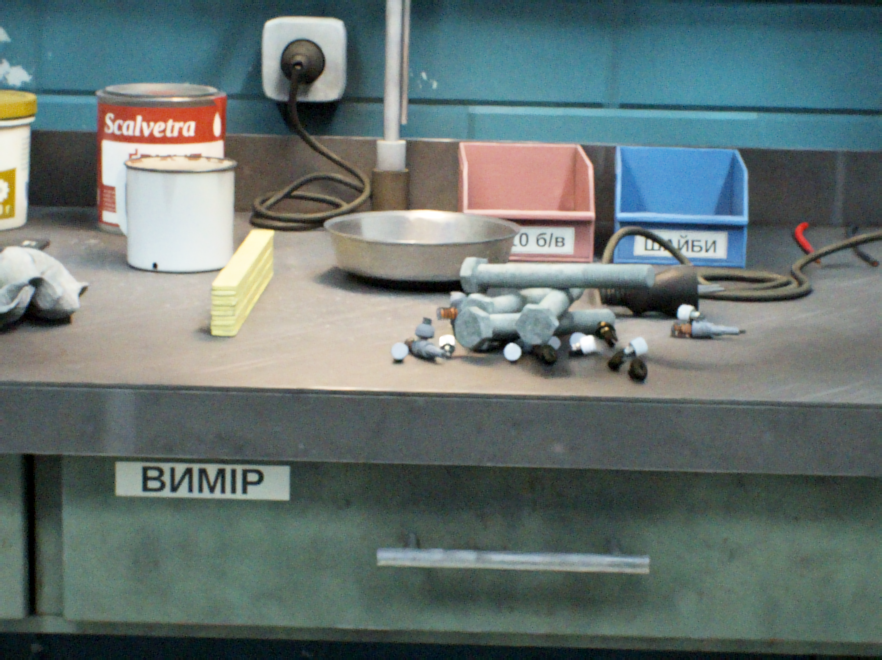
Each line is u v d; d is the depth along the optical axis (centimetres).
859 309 164.1
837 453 135.7
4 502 142.6
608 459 136.1
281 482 141.9
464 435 135.9
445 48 201.3
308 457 136.4
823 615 143.0
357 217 175.8
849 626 143.1
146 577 143.4
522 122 202.5
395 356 142.5
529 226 180.3
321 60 196.7
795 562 142.3
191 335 149.7
